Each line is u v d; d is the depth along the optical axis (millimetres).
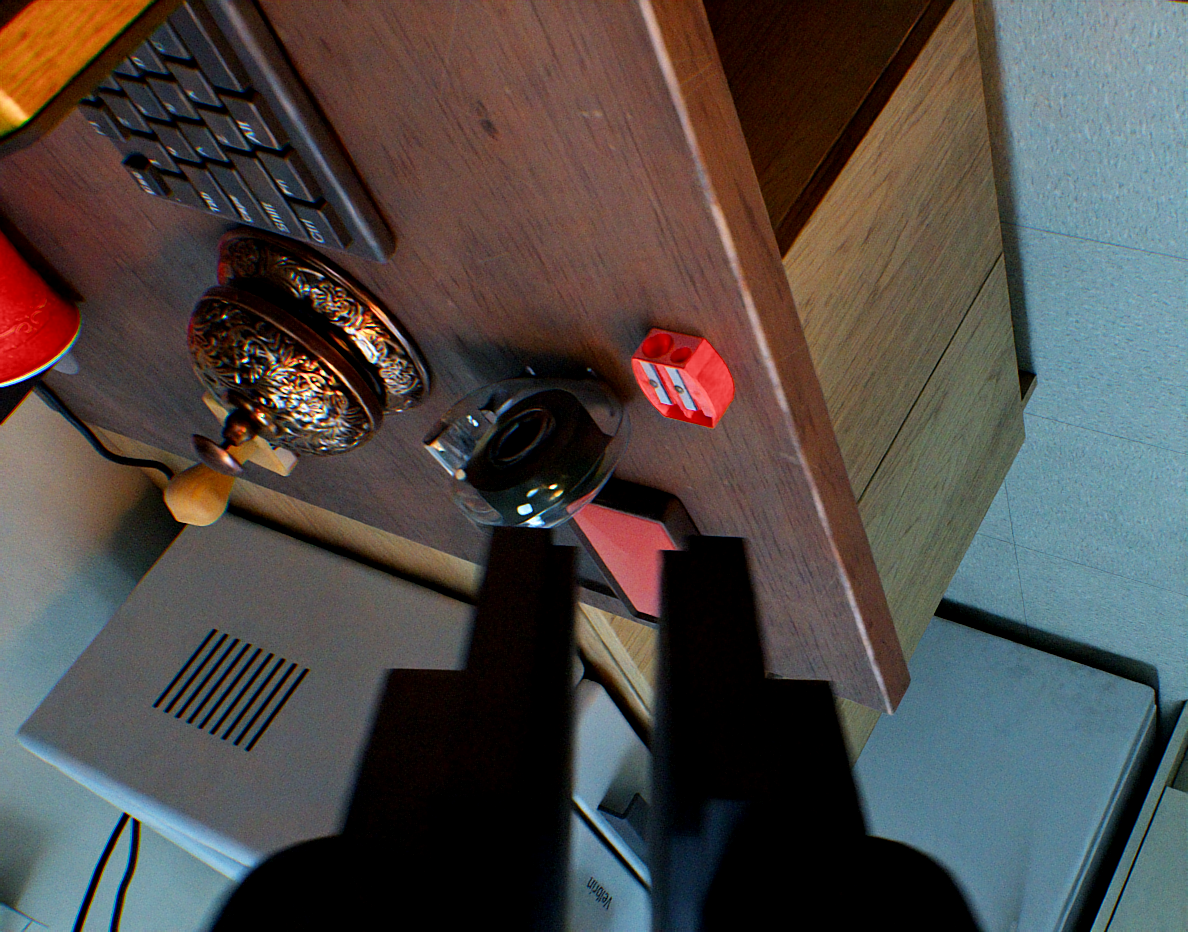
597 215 454
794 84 1053
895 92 1030
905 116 1056
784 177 998
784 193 988
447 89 434
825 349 1054
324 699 940
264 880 71
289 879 73
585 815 1004
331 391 579
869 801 2005
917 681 2096
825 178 991
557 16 382
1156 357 1477
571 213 460
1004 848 1927
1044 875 1895
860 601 621
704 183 414
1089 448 1670
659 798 98
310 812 893
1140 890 1947
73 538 1072
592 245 470
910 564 1358
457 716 82
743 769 81
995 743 2015
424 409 657
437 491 742
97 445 959
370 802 87
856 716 1351
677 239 444
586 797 987
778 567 620
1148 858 1969
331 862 74
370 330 582
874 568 624
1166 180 1268
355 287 573
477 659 88
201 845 1109
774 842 80
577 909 1024
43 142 605
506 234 490
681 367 481
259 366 567
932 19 1066
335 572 999
